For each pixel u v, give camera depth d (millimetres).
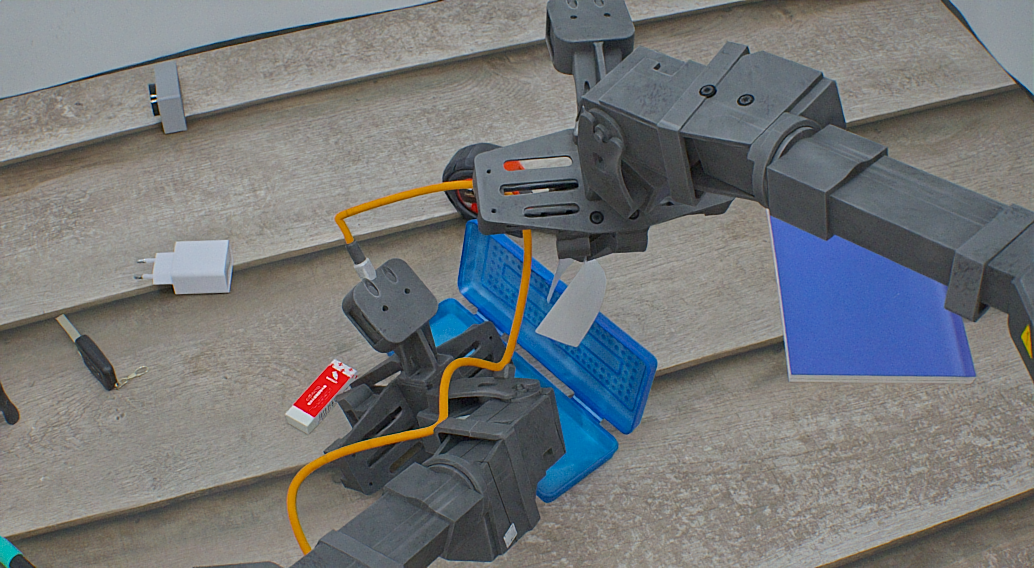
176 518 955
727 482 979
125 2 1266
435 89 1288
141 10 1279
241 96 1282
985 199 552
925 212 551
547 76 1301
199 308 1096
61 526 947
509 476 775
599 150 687
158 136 1243
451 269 1126
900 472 983
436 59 1320
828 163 584
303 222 1164
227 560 932
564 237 803
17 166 1216
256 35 1557
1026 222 533
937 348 1054
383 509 709
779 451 998
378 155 1223
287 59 1321
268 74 1305
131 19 1282
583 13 782
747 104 622
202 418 1018
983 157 1226
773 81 627
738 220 1166
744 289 1111
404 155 1223
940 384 1040
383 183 1198
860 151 590
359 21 1364
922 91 1292
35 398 1029
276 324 1084
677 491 974
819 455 995
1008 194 1191
